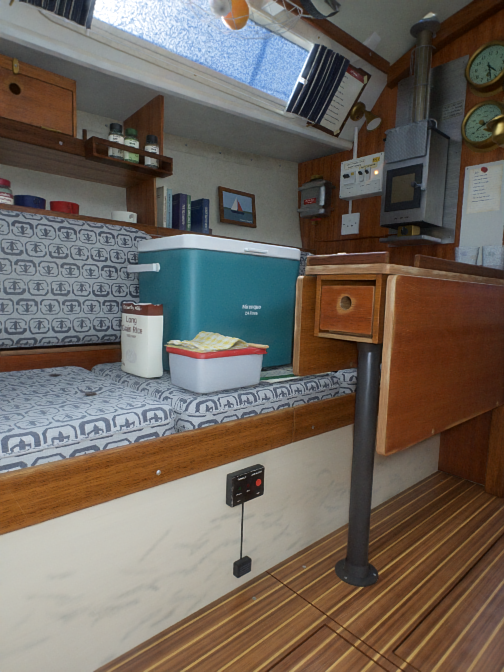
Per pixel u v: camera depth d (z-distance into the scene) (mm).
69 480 634
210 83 1337
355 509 949
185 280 984
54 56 1096
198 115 1503
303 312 922
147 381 980
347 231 1824
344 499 1174
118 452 684
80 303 1143
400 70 1576
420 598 903
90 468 655
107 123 1499
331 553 1051
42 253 1080
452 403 972
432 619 846
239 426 859
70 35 1083
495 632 818
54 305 1098
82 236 1153
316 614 848
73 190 1438
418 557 1047
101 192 1497
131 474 704
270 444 926
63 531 651
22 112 1083
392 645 779
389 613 857
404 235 1511
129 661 727
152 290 1093
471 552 1075
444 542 1115
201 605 855
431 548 1086
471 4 1387
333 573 975
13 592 610
